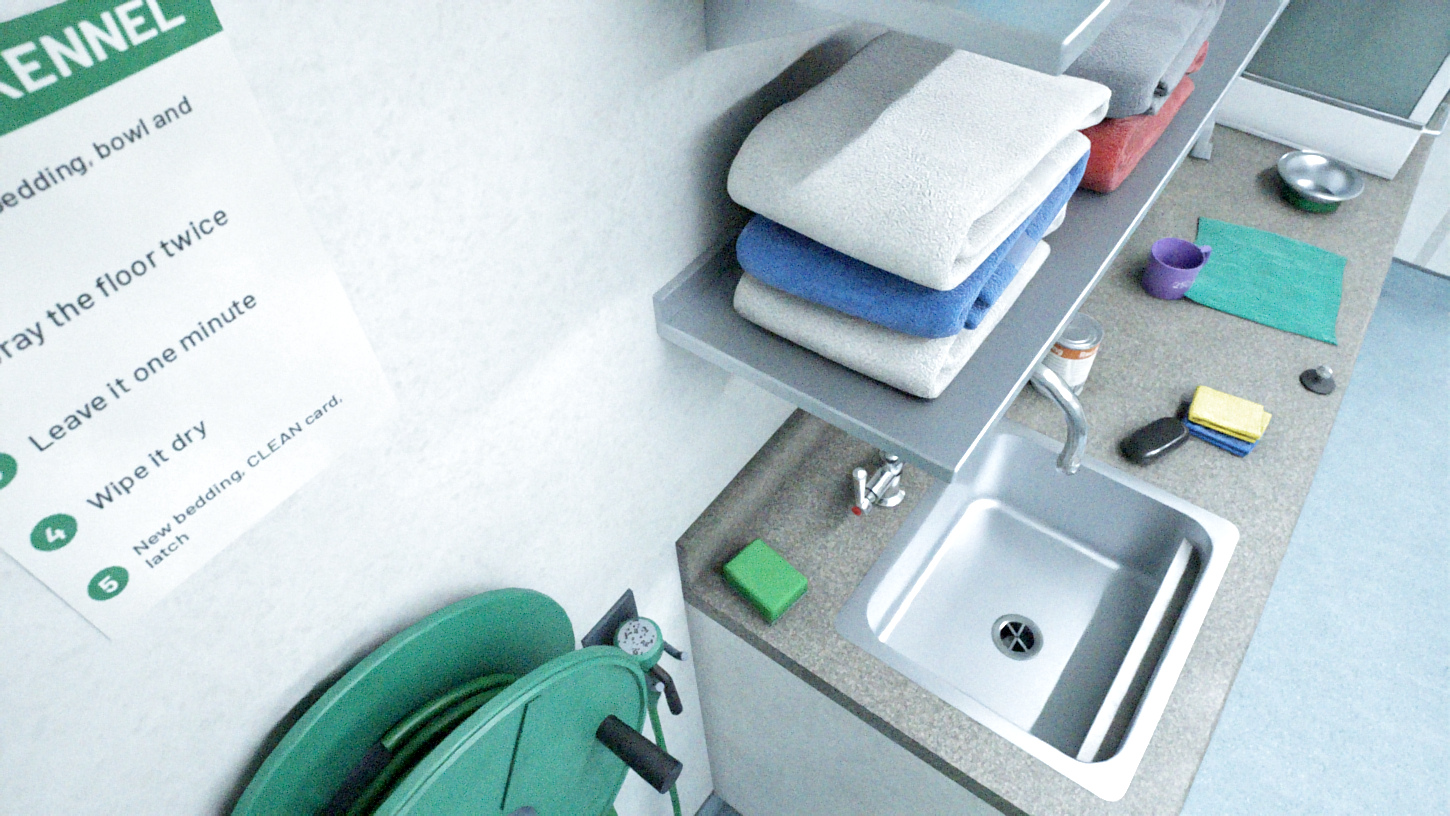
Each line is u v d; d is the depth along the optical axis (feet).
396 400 1.899
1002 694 3.870
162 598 1.629
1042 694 3.862
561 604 2.914
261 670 1.932
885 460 3.724
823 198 2.094
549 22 1.794
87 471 1.403
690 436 3.142
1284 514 3.786
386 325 1.796
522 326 2.136
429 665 2.197
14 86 1.101
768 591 3.518
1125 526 4.084
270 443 1.683
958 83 2.343
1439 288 8.636
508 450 2.309
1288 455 3.993
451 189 1.778
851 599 3.603
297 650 1.999
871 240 2.041
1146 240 5.032
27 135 1.134
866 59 2.436
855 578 3.672
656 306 2.559
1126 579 4.214
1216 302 4.650
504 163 1.862
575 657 2.186
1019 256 2.331
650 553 3.303
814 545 3.785
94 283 1.288
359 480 1.925
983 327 2.435
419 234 1.762
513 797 2.203
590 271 2.256
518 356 2.173
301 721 1.934
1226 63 3.465
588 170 2.084
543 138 1.921
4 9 1.069
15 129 1.121
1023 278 2.566
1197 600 3.534
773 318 2.462
